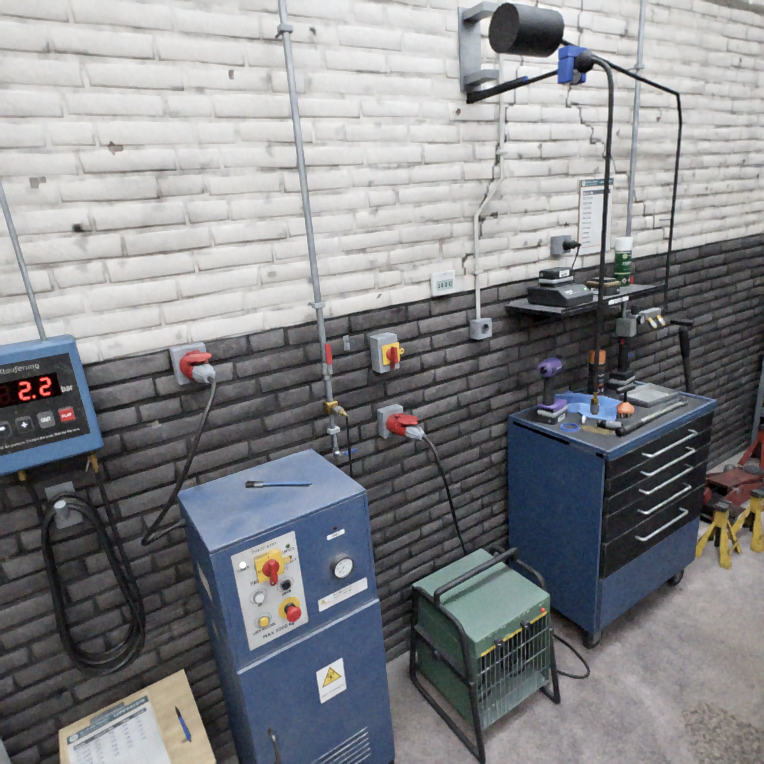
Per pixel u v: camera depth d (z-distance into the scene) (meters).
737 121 2.629
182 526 1.407
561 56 1.383
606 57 2.033
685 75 2.322
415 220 1.725
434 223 1.771
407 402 1.877
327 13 1.424
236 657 1.286
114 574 1.396
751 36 2.528
